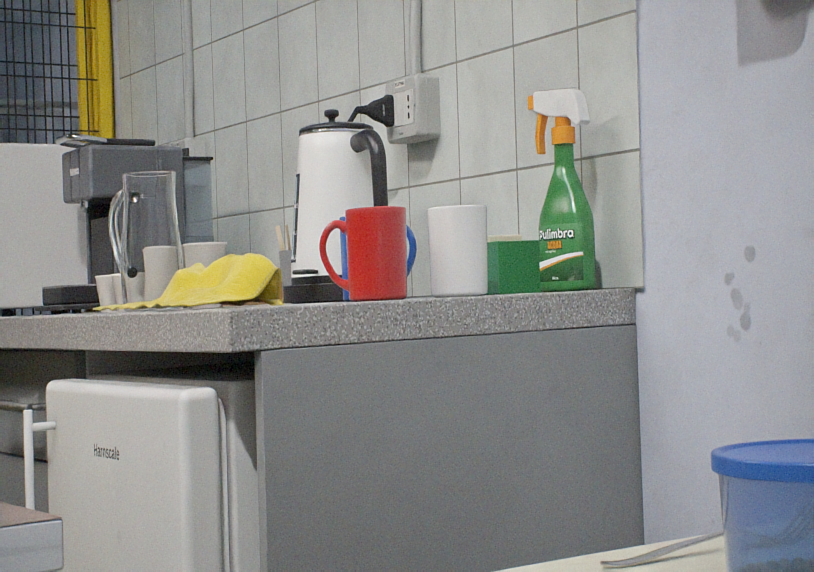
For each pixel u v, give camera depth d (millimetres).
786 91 1726
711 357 1838
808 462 826
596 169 2009
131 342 1859
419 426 1755
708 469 1847
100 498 1893
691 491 1874
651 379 1932
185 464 1674
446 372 1779
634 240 1946
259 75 2866
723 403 1823
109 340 1923
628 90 1950
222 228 3025
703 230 1845
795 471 826
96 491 1904
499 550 1817
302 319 1669
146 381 1919
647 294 1935
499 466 1820
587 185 2026
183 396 1677
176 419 1683
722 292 1819
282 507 1649
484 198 2233
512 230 2175
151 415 1745
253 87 2889
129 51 3427
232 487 1708
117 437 1839
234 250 2979
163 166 2727
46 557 1045
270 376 1645
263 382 1639
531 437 1849
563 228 1939
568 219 1936
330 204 2162
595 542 1903
